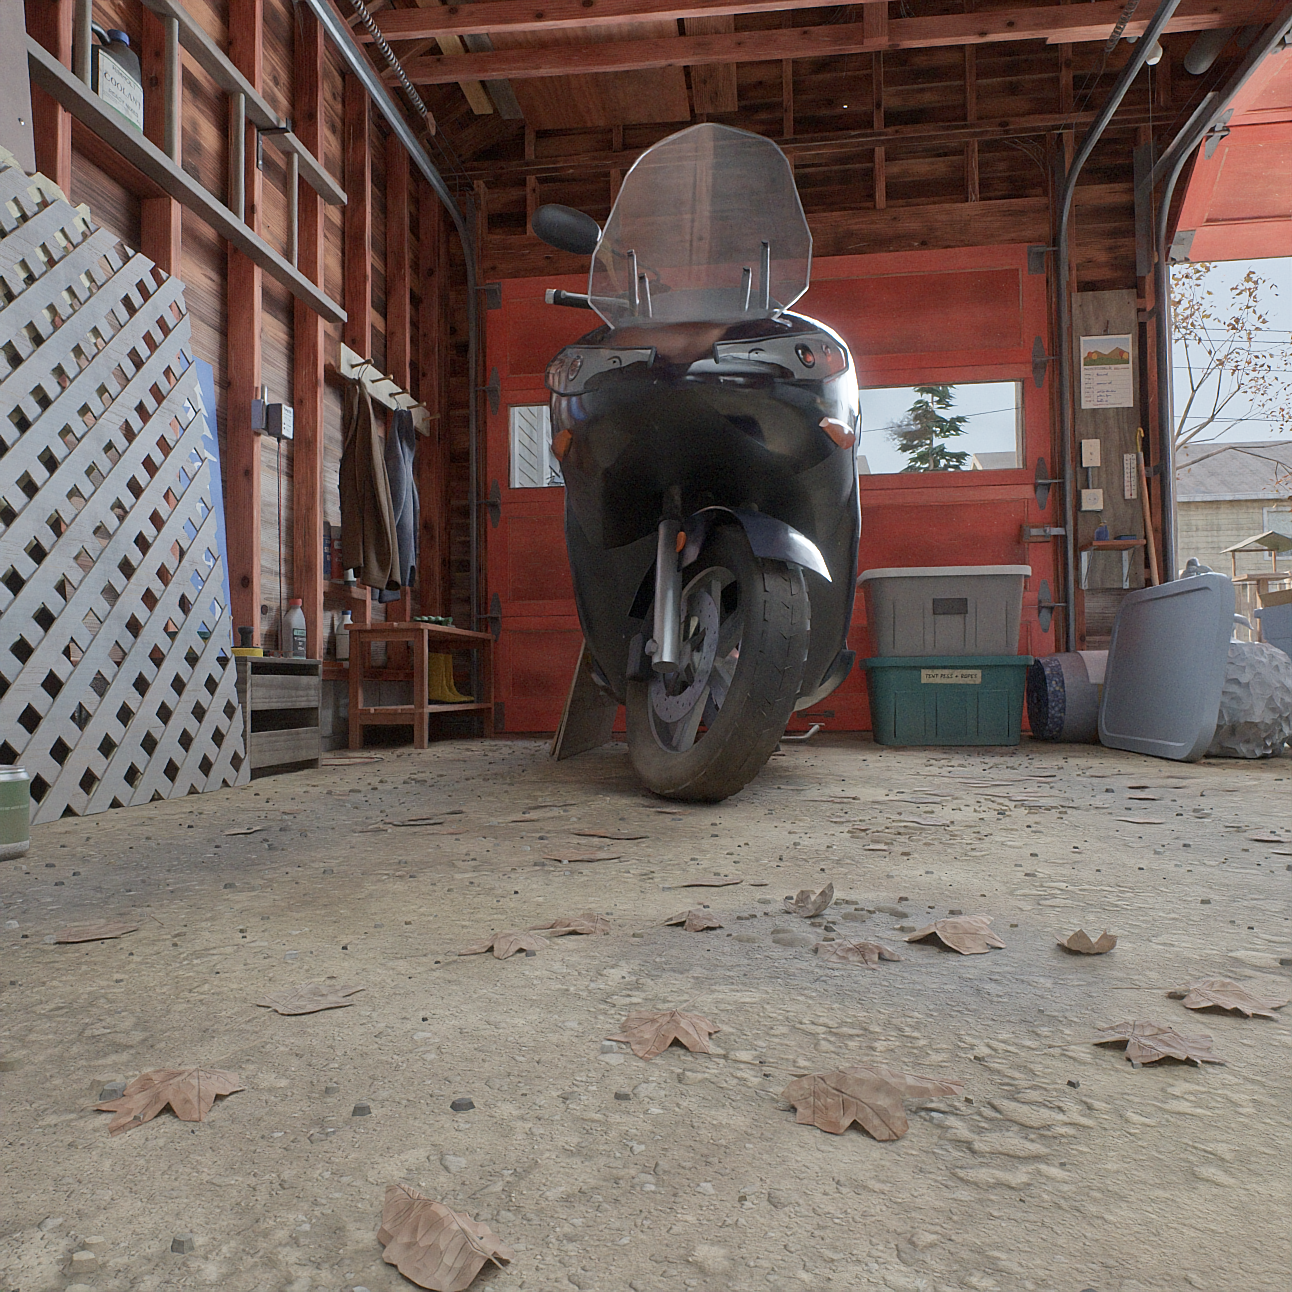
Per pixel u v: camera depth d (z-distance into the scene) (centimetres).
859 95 441.5
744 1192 41.2
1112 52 426.9
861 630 421.3
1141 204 413.9
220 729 212.8
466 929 86.1
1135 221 414.0
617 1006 65.2
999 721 325.0
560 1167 43.4
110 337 196.5
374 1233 38.5
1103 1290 34.2
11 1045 59.4
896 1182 41.9
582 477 194.9
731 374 154.1
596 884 104.9
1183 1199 40.3
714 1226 38.7
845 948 76.9
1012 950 77.7
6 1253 37.3
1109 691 313.2
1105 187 425.4
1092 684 324.7
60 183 210.4
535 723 438.5
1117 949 77.6
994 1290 34.2
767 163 443.0
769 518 173.6
